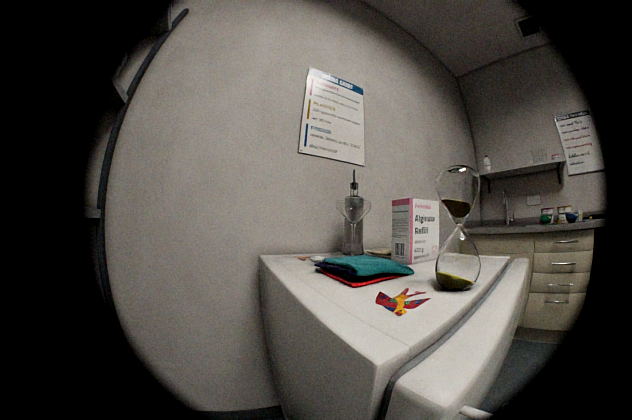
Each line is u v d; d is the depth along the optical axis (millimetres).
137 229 333
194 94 456
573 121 735
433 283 287
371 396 98
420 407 62
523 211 1267
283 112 643
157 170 389
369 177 837
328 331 160
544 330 592
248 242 543
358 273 291
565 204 884
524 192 1269
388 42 1110
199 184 471
